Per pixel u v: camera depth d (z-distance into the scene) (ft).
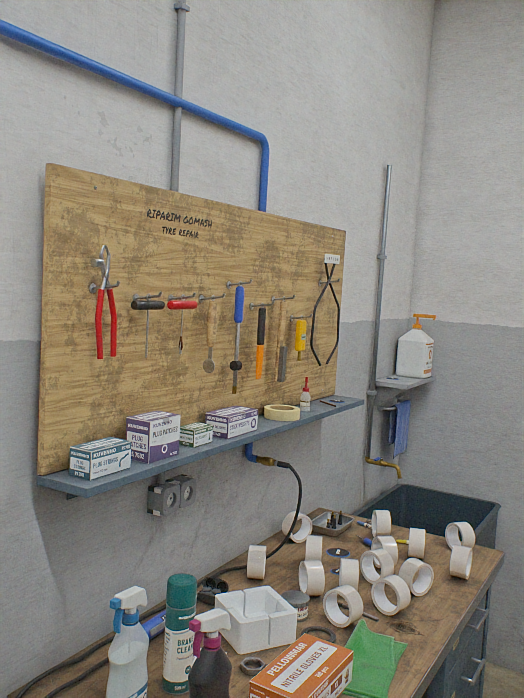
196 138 5.955
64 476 4.627
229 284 6.293
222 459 6.820
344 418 9.440
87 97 4.833
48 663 5.042
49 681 4.896
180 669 4.795
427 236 11.225
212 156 6.183
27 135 4.424
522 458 10.670
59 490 4.521
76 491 4.444
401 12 9.784
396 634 5.818
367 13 8.786
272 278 7.004
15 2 4.262
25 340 4.562
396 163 10.216
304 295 7.665
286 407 7.148
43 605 4.940
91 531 5.291
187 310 5.802
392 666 5.308
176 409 5.802
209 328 5.877
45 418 4.561
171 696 4.794
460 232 10.959
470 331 10.960
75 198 4.603
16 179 4.382
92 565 5.339
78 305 4.717
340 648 5.075
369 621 6.011
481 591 6.854
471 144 10.810
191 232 5.743
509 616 10.898
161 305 5.238
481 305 10.855
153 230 5.322
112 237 4.940
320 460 8.878
